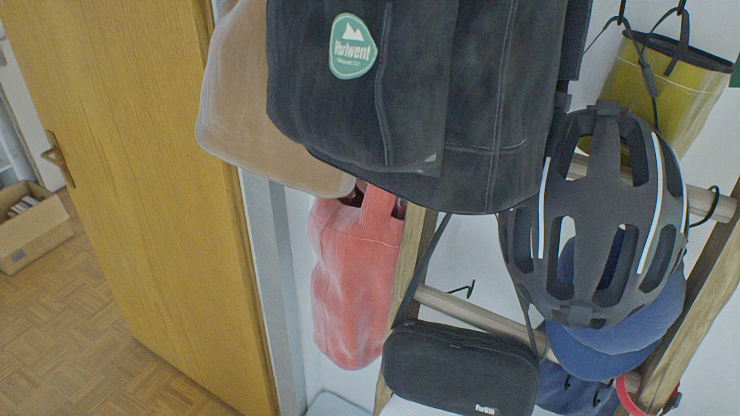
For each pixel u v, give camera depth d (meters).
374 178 0.482
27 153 2.866
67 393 1.917
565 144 0.505
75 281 2.440
